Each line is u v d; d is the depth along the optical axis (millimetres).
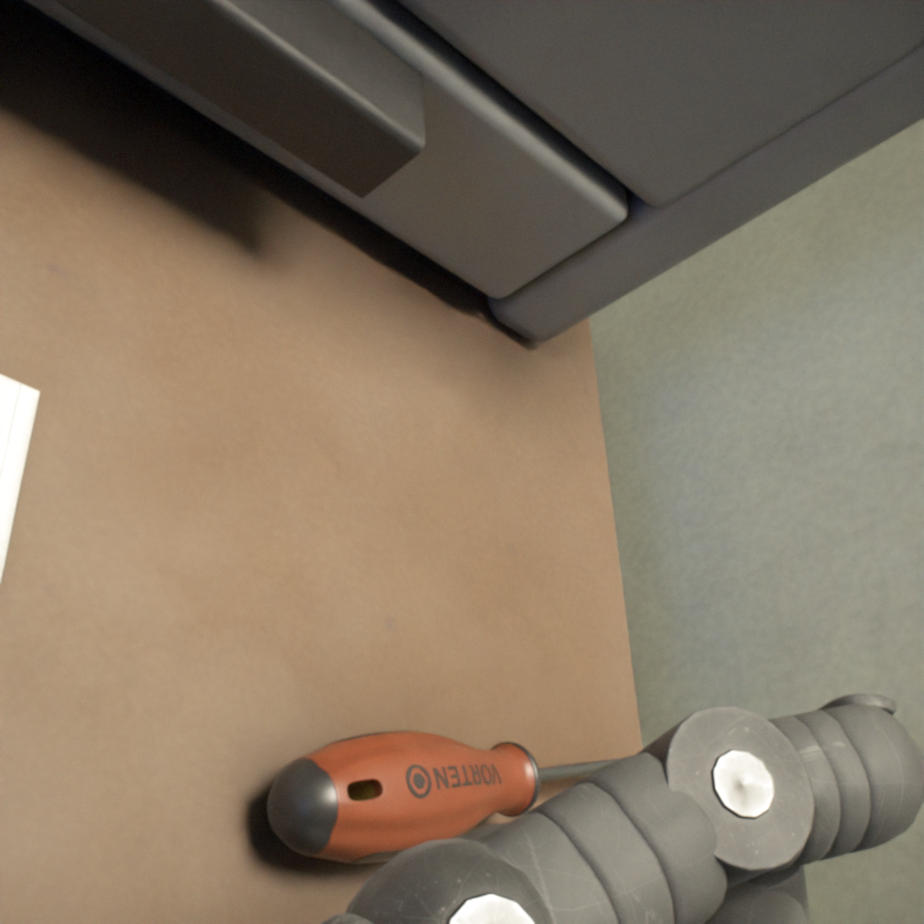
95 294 270
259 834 246
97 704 230
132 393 267
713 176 336
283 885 246
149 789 231
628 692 367
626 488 472
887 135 325
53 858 212
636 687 435
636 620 446
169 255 293
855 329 420
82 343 262
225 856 238
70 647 231
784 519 414
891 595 376
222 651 258
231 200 319
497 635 330
